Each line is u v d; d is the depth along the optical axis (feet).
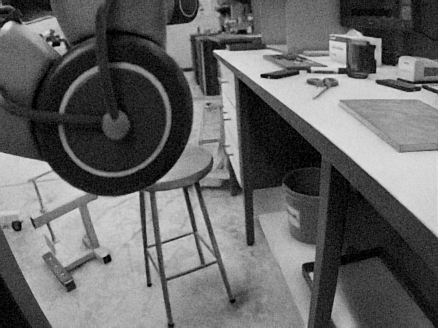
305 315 3.364
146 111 0.616
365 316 3.194
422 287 3.499
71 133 0.567
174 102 0.643
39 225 4.334
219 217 6.365
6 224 6.170
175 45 24.165
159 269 3.700
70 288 4.472
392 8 3.183
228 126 5.800
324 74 2.946
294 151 5.074
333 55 3.902
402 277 3.625
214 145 9.905
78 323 3.897
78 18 0.527
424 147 1.221
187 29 23.834
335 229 1.916
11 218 5.718
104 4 0.501
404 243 4.323
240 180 5.157
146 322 4.017
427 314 3.073
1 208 6.832
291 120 1.864
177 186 3.278
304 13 4.434
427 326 2.892
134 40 0.571
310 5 4.397
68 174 0.598
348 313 3.268
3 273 1.710
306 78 2.753
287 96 2.133
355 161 1.173
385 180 1.019
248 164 4.919
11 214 5.697
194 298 4.450
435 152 1.209
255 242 5.603
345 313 3.274
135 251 5.451
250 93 4.596
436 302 3.233
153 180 0.686
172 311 4.218
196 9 2.504
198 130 11.305
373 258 4.056
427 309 3.089
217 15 23.801
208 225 3.874
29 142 0.561
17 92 0.499
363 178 1.116
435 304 3.209
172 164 0.693
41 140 0.554
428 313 3.063
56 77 0.525
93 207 6.849
